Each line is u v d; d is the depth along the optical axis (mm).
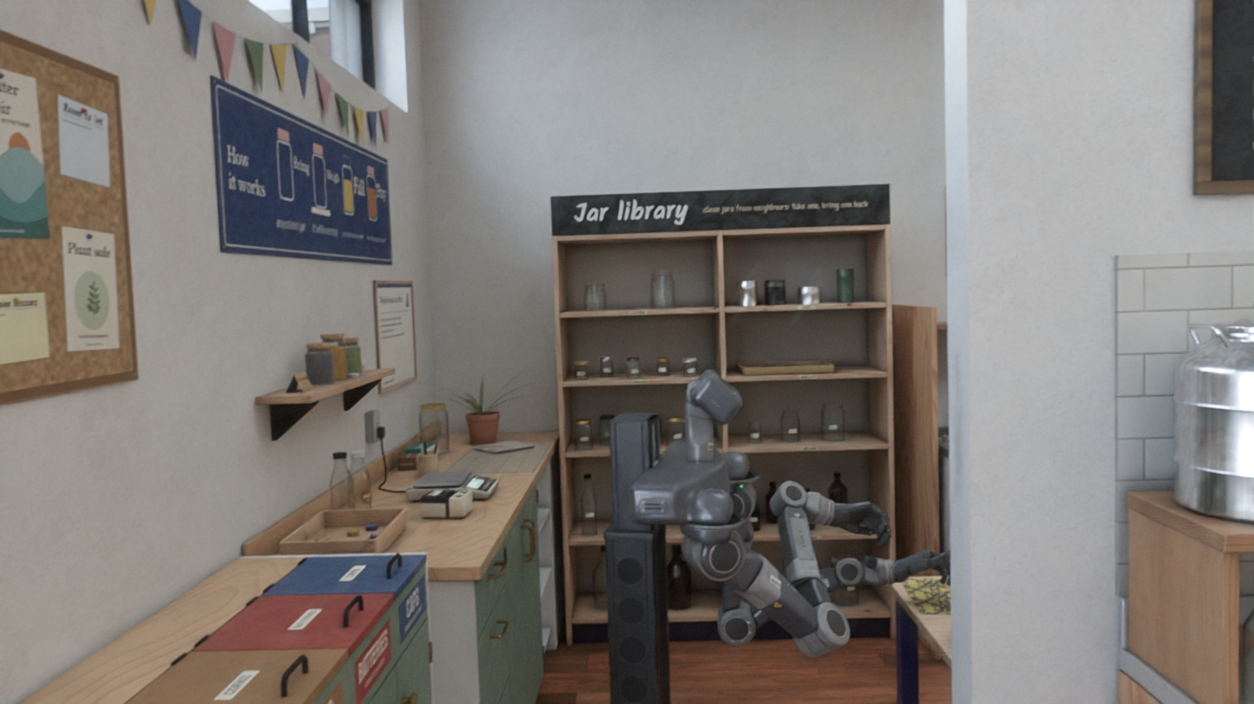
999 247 1656
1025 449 1677
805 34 4298
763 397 4388
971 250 1659
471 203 4400
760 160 4341
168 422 1993
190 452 2084
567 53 4341
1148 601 1587
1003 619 1698
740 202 3976
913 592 2293
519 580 3079
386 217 3685
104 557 1748
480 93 4366
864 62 4297
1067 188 1646
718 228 3986
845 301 4115
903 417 4217
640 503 1827
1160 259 1635
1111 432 1670
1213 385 1434
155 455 1937
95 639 1712
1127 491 1662
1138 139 1636
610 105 4349
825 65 4304
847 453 4391
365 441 3346
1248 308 1635
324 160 2995
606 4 4321
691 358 4118
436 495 2801
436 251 4420
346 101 3220
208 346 2184
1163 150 1636
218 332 2236
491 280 4420
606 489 4441
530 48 4345
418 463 3430
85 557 1690
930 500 3841
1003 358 1668
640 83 4338
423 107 4380
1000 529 1688
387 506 2978
